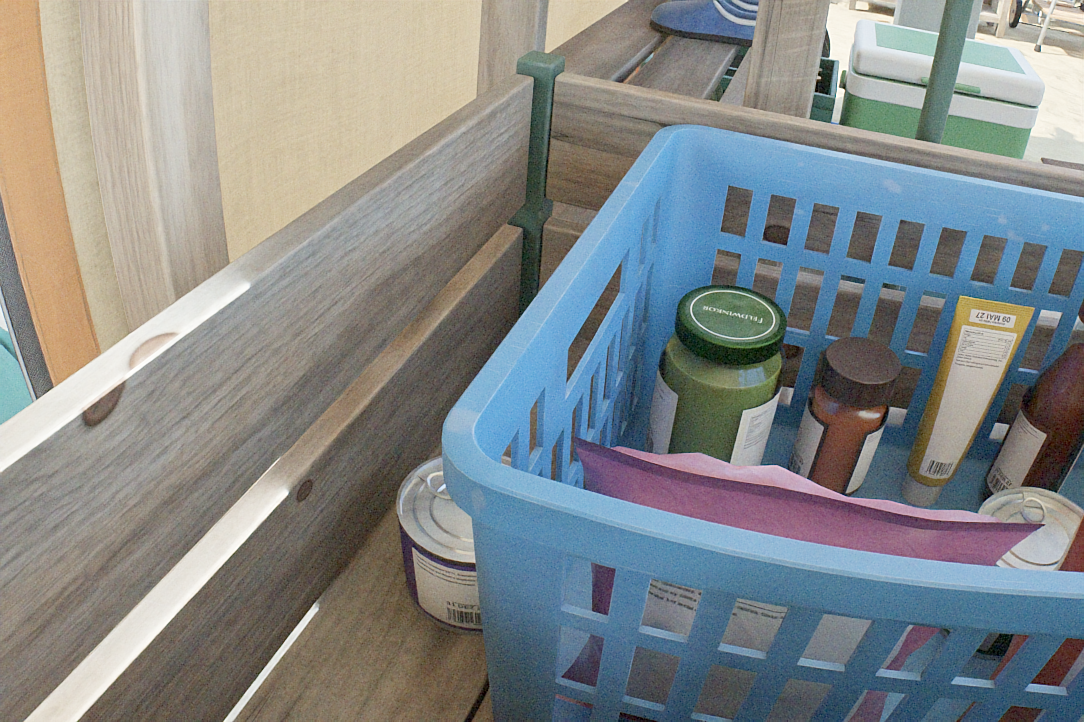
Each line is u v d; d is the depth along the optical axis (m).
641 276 0.500
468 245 0.523
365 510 0.420
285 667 0.324
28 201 0.363
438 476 0.409
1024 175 0.526
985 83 1.466
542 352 0.314
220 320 0.280
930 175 0.508
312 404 0.354
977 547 0.252
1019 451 0.467
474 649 0.365
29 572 0.181
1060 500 0.406
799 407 0.574
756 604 0.267
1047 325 0.551
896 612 0.202
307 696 0.310
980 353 0.466
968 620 0.197
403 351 0.461
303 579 0.352
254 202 0.607
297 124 0.646
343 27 0.664
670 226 0.556
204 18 0.394
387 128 0.773
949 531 0.257
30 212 0.365
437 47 0.864
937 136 0.611
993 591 0.192
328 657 0.337
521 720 0.294
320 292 0.352
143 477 0.235
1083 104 2.809
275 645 0.324
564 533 0.223
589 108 0.596
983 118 1.482
